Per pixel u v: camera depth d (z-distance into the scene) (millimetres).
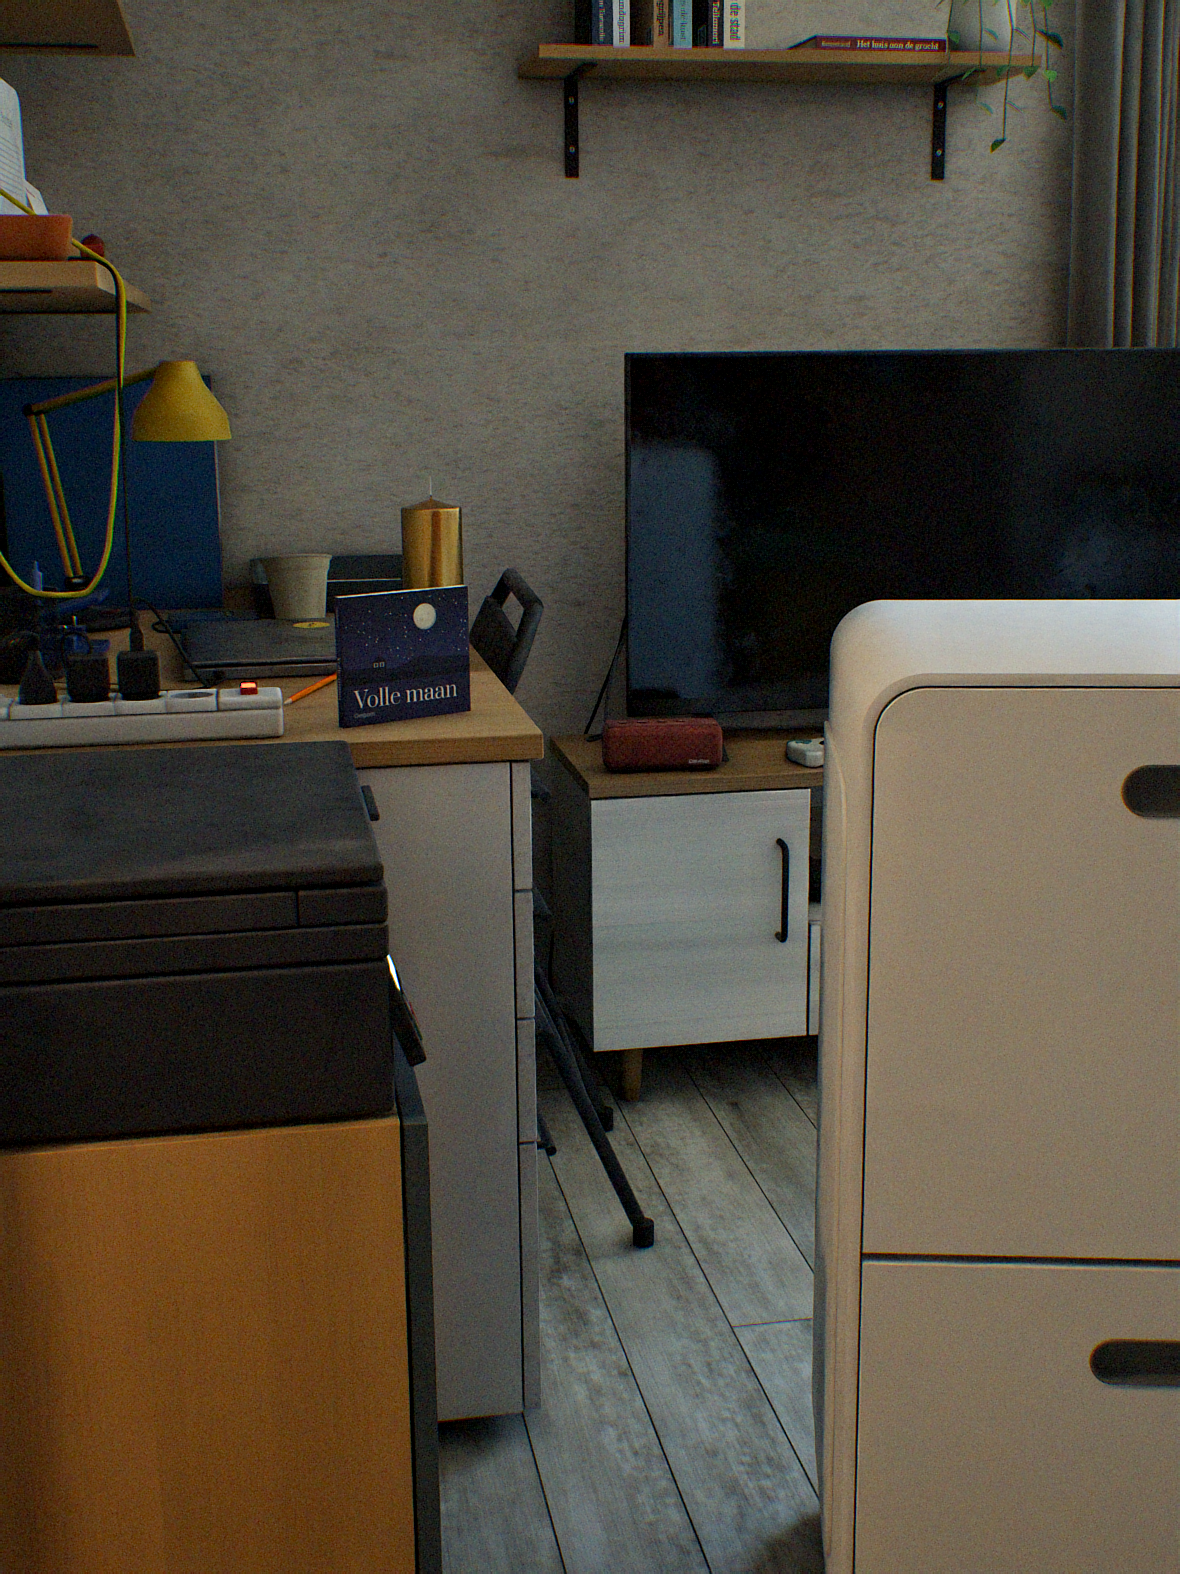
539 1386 1920
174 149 2719
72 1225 1297
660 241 2875
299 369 2820
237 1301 1332
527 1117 1851
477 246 2827
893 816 1285
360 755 1733
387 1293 1352
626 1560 1733
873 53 2674
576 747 2850
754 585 2796
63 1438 1331
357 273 2804
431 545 2068
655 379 2700
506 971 1812
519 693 2993
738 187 2879
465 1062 1825
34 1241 1295
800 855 2696
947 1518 1404
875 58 2676
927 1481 1399
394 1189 1335
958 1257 1369
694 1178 2527
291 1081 1311
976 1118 1330
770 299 2926
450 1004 1809
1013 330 3008
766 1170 2549
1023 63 2716
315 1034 1306
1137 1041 1309
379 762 1738
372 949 1300
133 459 2575
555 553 2953
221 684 2034
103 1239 1303
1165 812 1278
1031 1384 1375
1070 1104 1323
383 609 1792
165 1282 1319
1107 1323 1359
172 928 1271
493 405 2884
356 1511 1386
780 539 2787
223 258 2765
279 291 2790
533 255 2845
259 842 1340
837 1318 1473
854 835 1317
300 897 1283
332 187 2771
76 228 2719
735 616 2801
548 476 2924
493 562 2938
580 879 2733
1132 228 2914
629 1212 2324
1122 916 1289
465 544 2924
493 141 2798
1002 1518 1401
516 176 2815
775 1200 2459
